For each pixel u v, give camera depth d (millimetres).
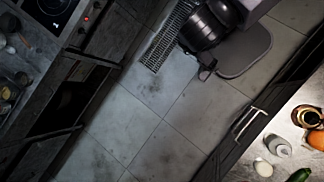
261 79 1708
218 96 1793
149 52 1973
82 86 1929
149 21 1978
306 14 1641
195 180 1582
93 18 1333
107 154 2066
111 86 2072
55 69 1310
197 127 1836
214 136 1795
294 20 1659
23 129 1434
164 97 1922
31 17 1273
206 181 1239
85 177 2125
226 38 1538
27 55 1276
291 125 895
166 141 1908
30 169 1821
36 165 1856
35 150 1692
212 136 1800
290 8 1669
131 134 2003
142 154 1968
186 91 1868
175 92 1895
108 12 1359
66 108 1969
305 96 884
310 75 886
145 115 1969
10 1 1313
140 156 1973
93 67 1848
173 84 1902
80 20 1204
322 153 867
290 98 898
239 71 1509
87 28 1344
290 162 894
